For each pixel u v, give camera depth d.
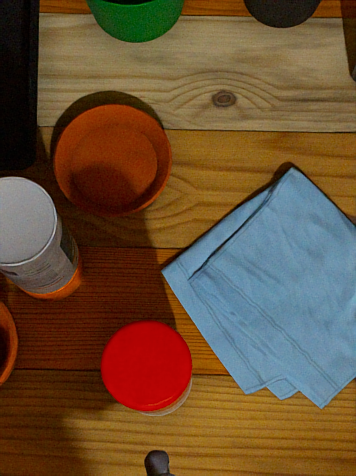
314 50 0.885
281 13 0.848
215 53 0.887
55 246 0.680
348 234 0.836
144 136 0.870
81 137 0.871
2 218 0.667
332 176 0.863
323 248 0.841
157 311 0.846
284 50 0.886
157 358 0.639
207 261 0.844
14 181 0.666
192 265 0.846
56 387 0.837
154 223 0.861
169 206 0.863
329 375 0.826
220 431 0.826
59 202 0.867
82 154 0.869
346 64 0.881
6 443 0.830
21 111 0.880
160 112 0.879
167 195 0.865
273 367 0.830
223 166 0.868
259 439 0.824
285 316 0.833
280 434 0.824
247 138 0.872
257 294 0.837
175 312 0.846
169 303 0.847
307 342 0.829
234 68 0.884
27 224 0.665
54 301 0.851
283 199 0.848
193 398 0.832
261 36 0.889
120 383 0.637
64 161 0.860
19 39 0.893
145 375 0.637
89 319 0.847
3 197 0.667
